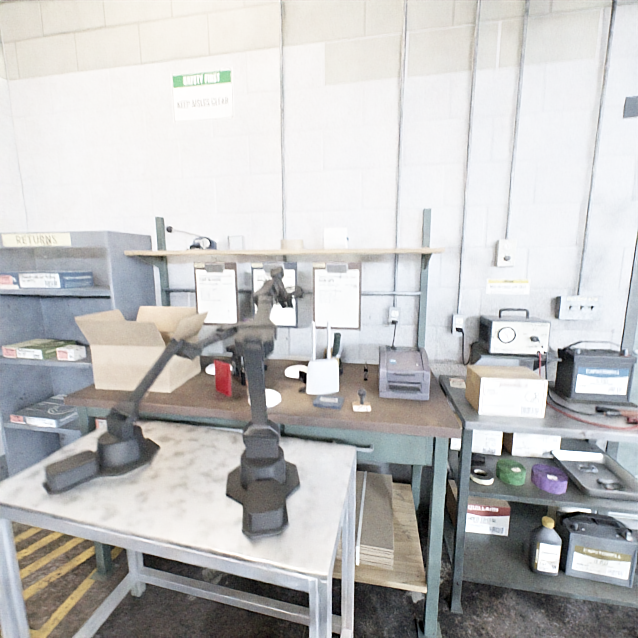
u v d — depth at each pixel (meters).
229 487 0.903
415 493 1.796
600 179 1.509
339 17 1.597
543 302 1.630
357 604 1.411
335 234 1.554
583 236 1.555
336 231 1.559
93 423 1.451
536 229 1.586
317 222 1.767
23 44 1.911
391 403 1.309
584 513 1.368
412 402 1.318
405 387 1.312
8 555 0.928
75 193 1.999
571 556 1.343
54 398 2.173
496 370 1.366
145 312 1.745
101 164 1.939
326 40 1.625
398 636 1.290
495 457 1.520
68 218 2.038
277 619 1.353
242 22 1.679
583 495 1.272
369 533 1.396
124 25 1.792
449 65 1.546
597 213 1.531
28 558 1.636
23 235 1.716
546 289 1.621
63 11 1.837
